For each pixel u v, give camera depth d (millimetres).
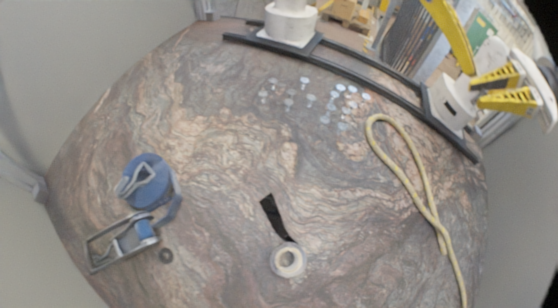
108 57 326
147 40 406
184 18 469
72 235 222
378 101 352
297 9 319
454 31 76
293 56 401
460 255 205
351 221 248
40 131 226
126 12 286
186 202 259
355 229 243
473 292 160
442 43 445
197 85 359
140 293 199
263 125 315
